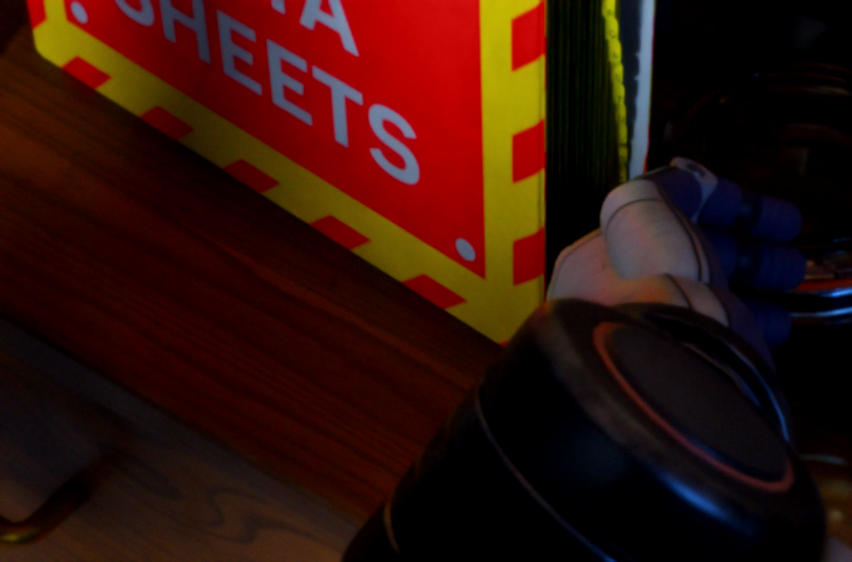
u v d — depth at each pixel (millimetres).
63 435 863
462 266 773
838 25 816
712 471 416
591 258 590
